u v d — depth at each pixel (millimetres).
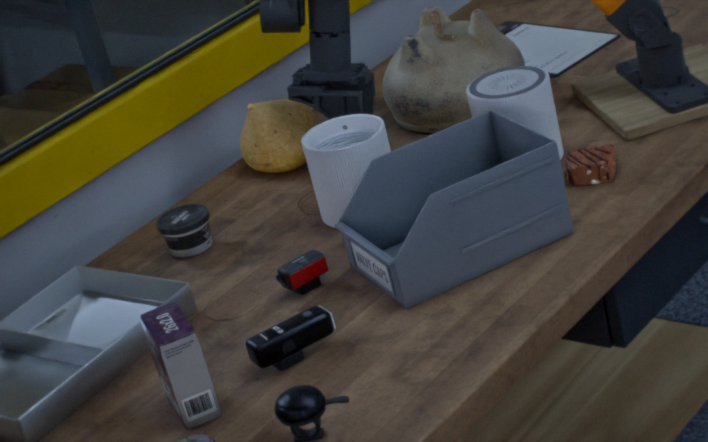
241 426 1670
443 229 1802
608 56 2362
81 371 1780
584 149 2024
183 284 1918
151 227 2182
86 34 3461
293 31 2154
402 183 1933
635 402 2555
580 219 1915
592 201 1950
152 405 1750
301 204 2138
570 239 1875
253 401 1709
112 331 1922
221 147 2451
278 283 1945
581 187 1992
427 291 1819
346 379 1706
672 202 1918
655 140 2065
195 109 2366
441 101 2209
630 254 1853
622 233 1859
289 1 2134
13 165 2125
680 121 2088
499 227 1836
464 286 1831
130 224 2322
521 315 1743
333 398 1613
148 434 1698
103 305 1991
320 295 1892
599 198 1953
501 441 2542
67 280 2017
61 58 4586
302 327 1750
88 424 1745
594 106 2177
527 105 2015
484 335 1723
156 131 2310
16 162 2132
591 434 2503
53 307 2002
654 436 2461
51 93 4122
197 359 1661
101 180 2269
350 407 1654
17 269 2169
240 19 2454
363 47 2690
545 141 1854
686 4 2482
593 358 2699
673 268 2024
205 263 2042
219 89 2401
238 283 1969
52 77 4240
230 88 2419
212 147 2436
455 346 1716
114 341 1821
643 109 2120
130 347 1840
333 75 2144
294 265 1890
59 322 1976
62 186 2185
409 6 2775
